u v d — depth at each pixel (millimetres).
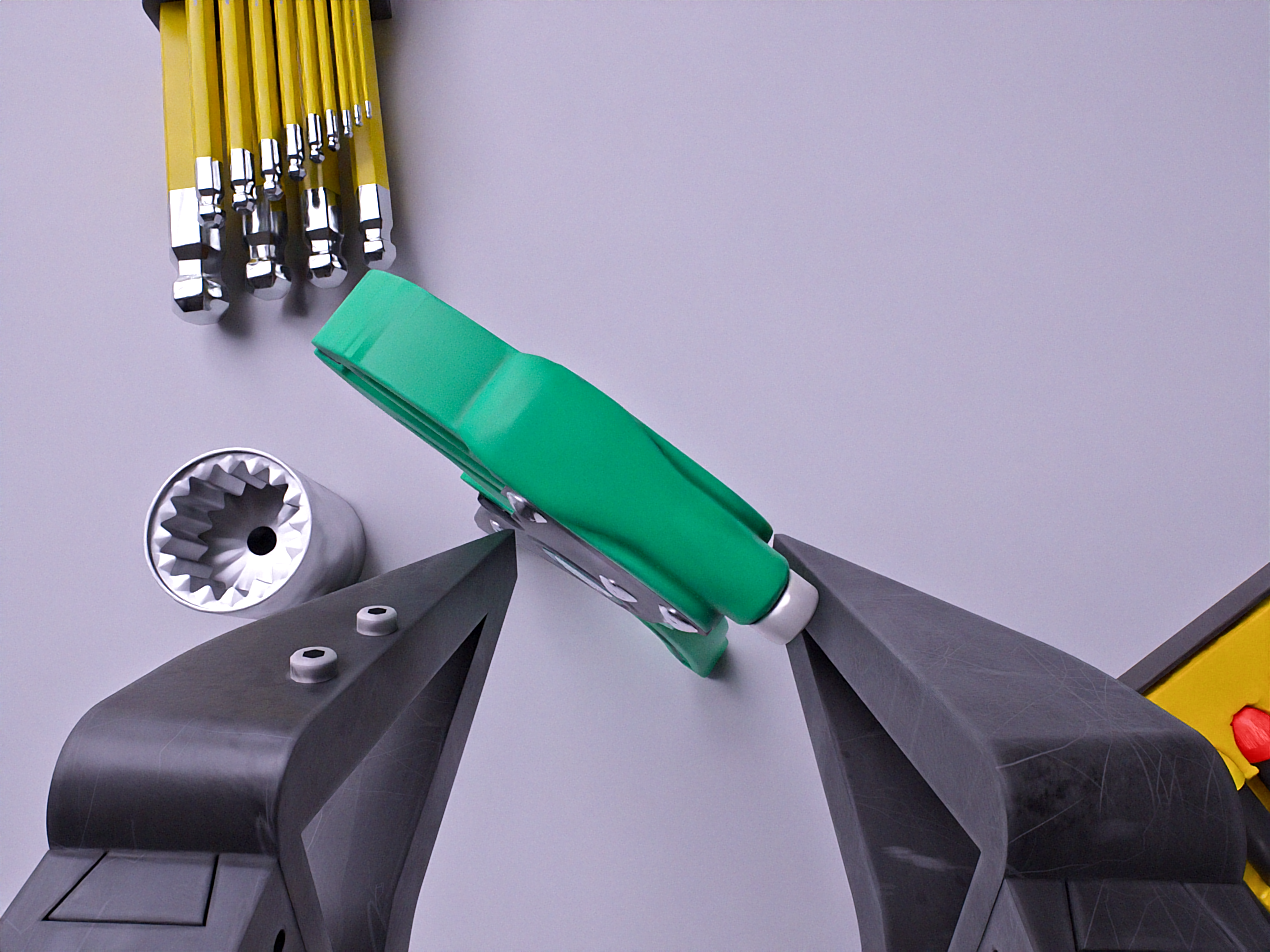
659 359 294
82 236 304
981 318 298
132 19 324
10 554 278
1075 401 292
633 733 266
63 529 280
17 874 256
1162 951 64
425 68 320
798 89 319
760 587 110
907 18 326
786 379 293
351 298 120
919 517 282
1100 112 317
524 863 258
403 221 306
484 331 112
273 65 285
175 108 292
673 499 109
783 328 297
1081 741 72
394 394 120
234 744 71
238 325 296
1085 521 282
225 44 282
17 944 63
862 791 108
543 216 306
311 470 285
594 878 257
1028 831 68
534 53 322
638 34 324
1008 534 281
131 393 291
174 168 286
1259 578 271
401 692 95
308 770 74
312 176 287
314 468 285
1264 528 282
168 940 64
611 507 107
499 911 255
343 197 308
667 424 289
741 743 266
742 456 287
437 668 108
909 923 97
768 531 117
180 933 64
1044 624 275
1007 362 295
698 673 260
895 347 296
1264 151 314
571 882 257
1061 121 316
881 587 113
